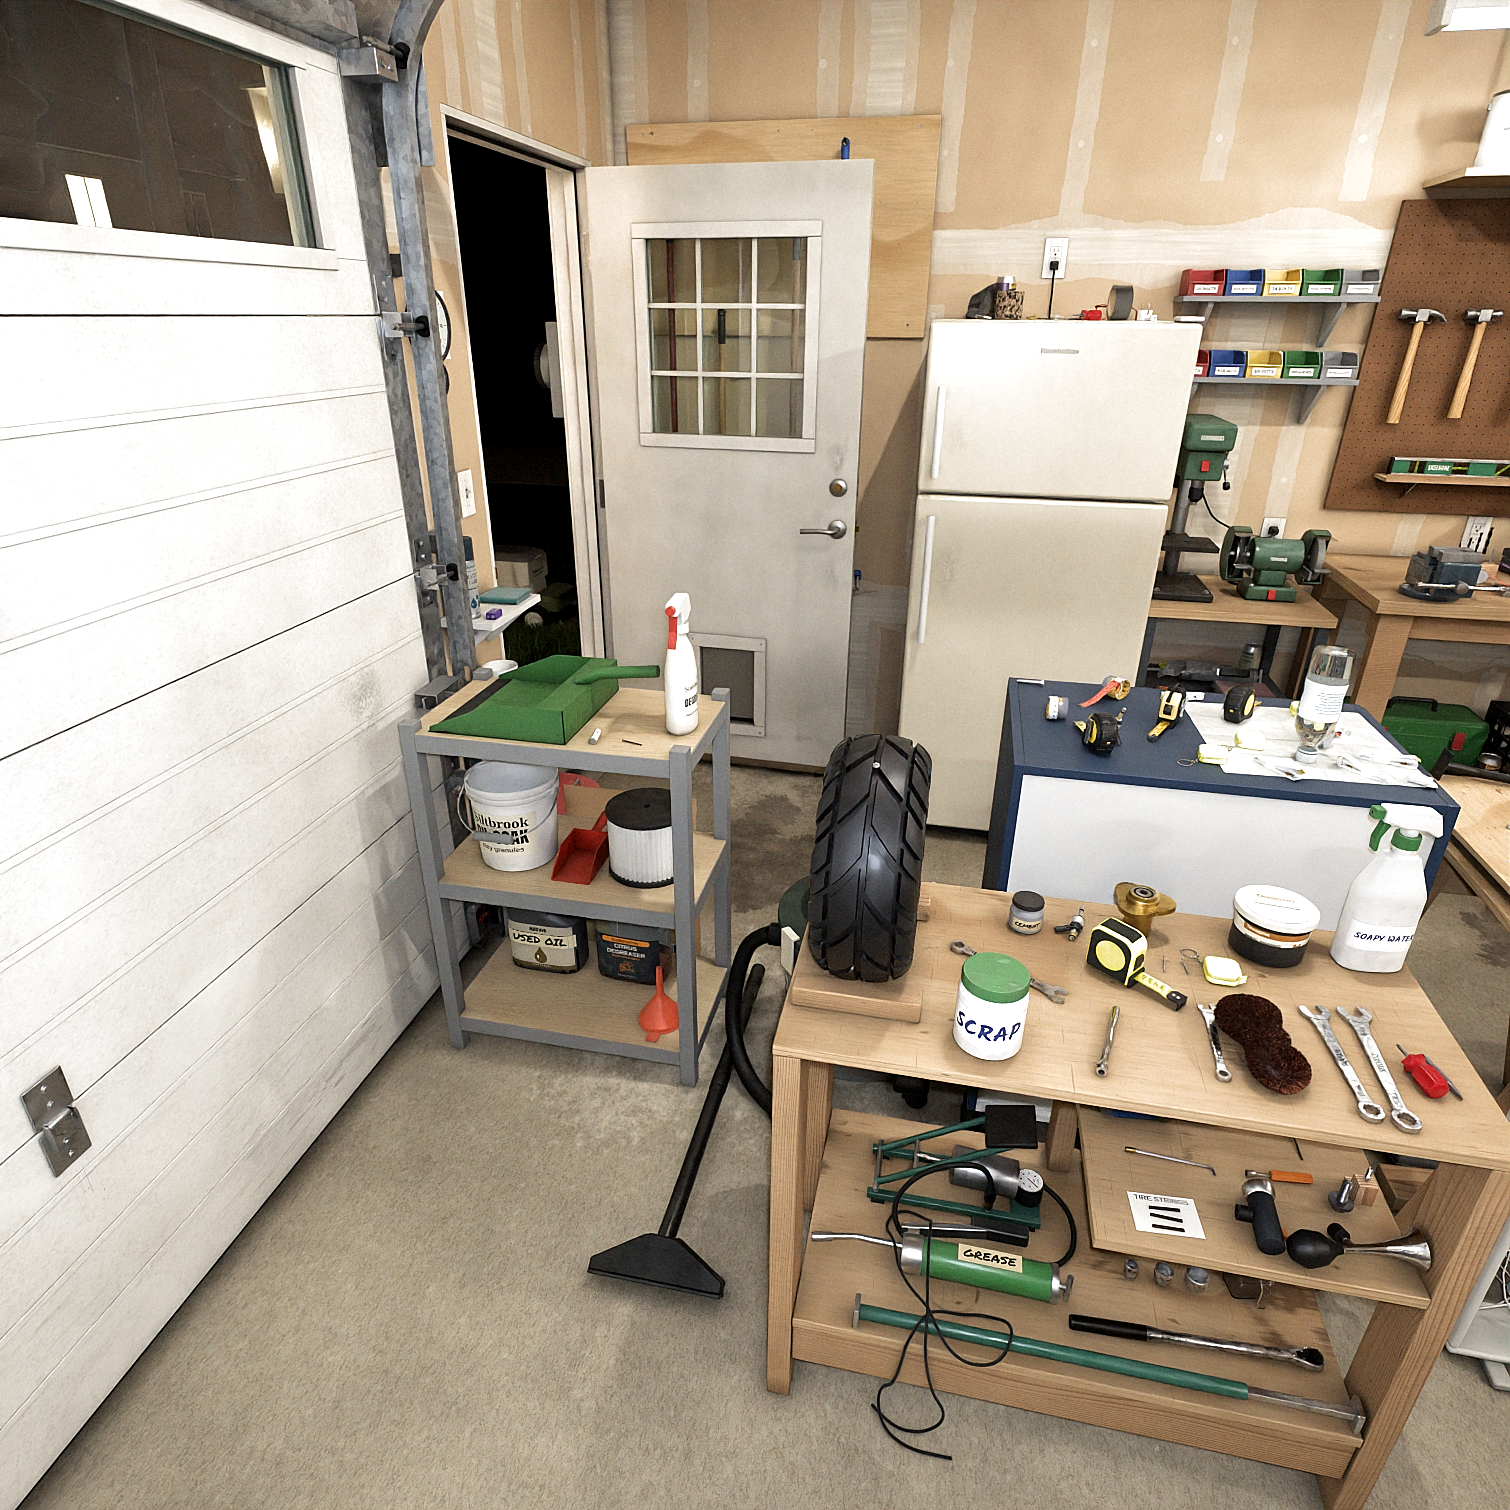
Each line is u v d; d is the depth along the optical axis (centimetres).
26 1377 139.7
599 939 235.9
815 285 295.3
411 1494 144.0
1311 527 324.2
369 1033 219.0
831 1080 181.1
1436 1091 117.0
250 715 171.6
